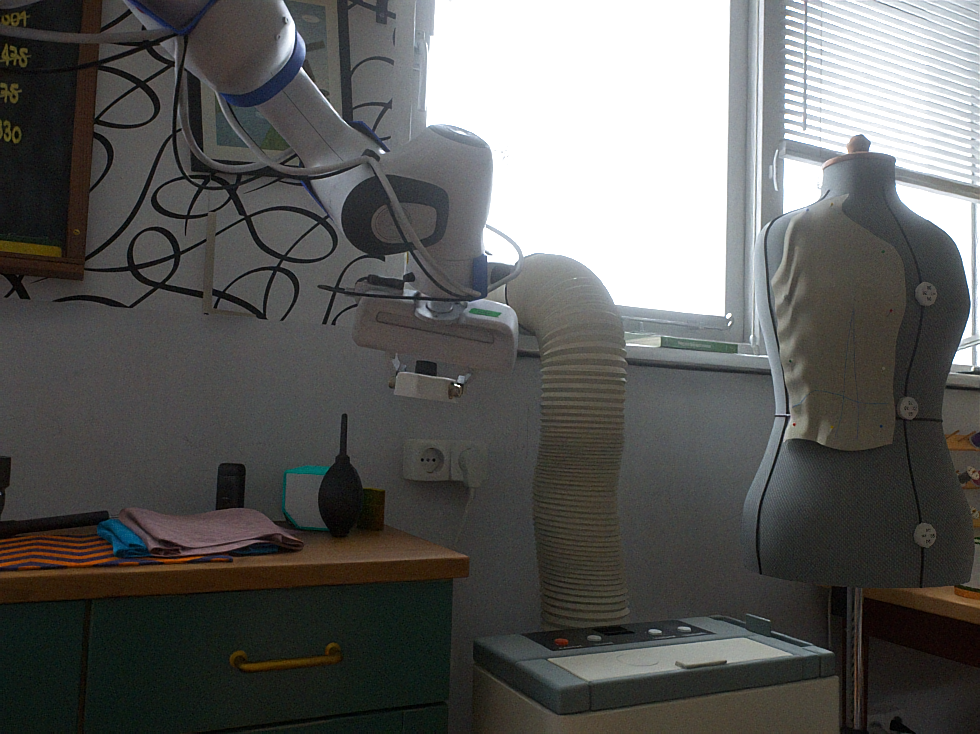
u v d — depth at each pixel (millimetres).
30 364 1074
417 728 914
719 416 1581
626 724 876
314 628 868
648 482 1501
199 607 819
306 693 862
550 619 1153
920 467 1207
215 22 674
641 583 1485
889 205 1271
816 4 1806
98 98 1142
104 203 1140
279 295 1241
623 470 1478
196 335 1167
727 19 1775
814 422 1216
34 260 1042
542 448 1184
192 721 812
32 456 1071
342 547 969
